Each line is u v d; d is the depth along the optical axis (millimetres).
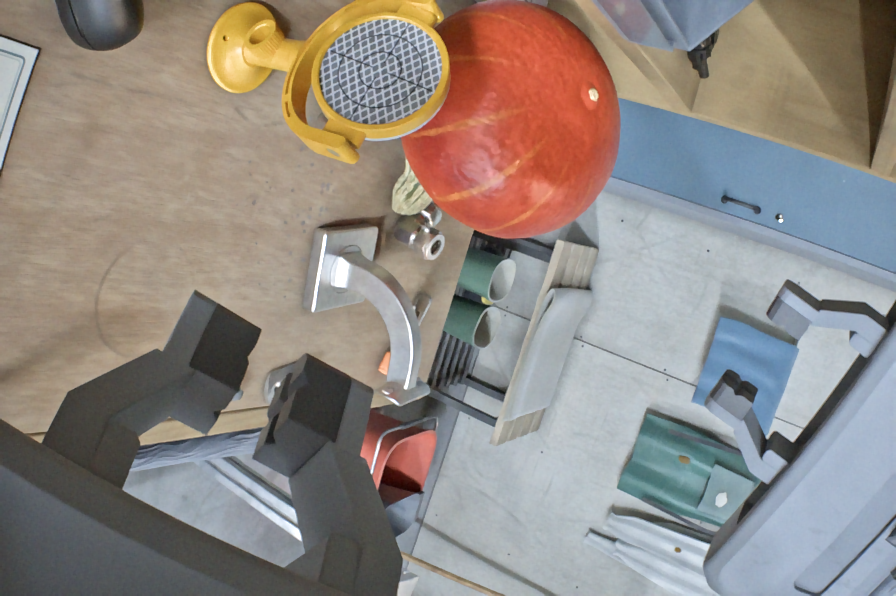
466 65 416
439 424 2639
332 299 531
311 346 547
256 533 2003
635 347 2297
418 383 525
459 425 2594
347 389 132
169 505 1656
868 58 508
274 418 131
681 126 1801
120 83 336
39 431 352
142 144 362
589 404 2363
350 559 108
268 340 503
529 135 418
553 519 2402
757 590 283
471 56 416
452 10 556
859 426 248
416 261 634
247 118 421
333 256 516
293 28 425
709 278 2188
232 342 123
